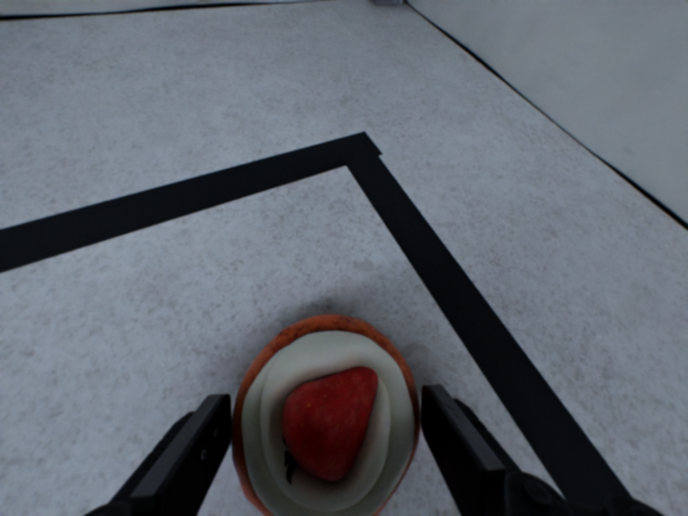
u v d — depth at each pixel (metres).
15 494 0.104
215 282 0.155
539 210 0.217
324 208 0.191
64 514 0.103
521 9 0.280
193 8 0.346
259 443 0.075
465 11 0.332
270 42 0.296
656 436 0.143
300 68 0.278
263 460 0.073
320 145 0.223
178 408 0.124
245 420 0.078
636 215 0.228
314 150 0.219
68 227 0.161
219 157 0.203
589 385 0.152
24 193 0.169
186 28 0.290
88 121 0.205
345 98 0.261
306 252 0.172
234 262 0.163
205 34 0.288
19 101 0.207
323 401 0.069
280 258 0.168
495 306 0.169
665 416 0.149
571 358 0.159
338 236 0.181
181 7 0.340
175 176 0.190
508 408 0.141
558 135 0.274
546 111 0.290
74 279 0.147
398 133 0.244
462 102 0.283
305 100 0.252
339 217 0.189
